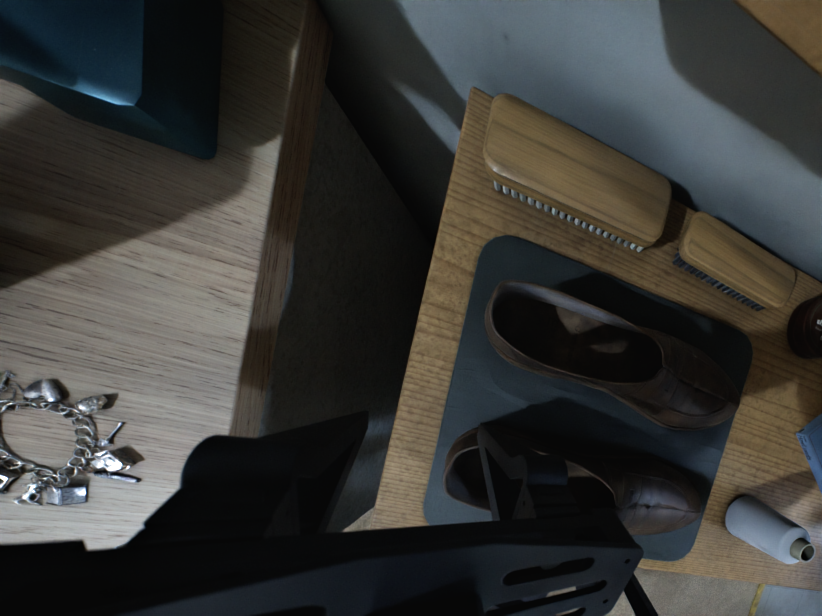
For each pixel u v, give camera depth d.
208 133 0.208
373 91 0.292
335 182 0.301
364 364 0.440
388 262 0.432
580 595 0.108
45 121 0.193
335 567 0.057
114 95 0.167
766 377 0.360
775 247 0.344
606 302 0.291
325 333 0.343
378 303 0.434
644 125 0.248
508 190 0.254
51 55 0.159
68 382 0.215
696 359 0.284
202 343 0.230
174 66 0.182
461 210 0.252
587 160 0.235
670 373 0.249
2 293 0.200
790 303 0.352
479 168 0.250
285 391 0.308
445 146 0.337
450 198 0.248
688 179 0.287
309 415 0.353
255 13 0.210
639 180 0.247
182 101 0.192
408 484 0.276
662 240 0.300
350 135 0.304
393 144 0.358
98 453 0.219
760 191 0.278
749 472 0.377
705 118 0.229
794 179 0.257
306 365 0.328
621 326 0.270
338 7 0.226
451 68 0.247
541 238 0.271
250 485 0.076
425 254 0.542
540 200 0.244
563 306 0.250
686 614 1.362
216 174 0.217
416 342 0.259
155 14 0.170
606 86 0.227
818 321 0.336
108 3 0.161
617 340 0.281
